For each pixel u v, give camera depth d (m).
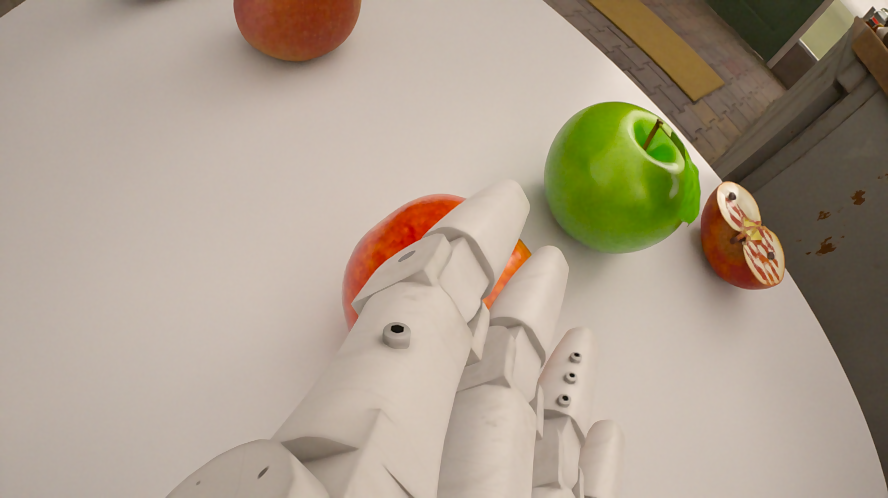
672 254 0.247
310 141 0.213
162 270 0.164
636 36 1.873
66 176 0.166
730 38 2.456
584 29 1.755
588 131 0.180
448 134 0.239
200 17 0.235
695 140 1.615
